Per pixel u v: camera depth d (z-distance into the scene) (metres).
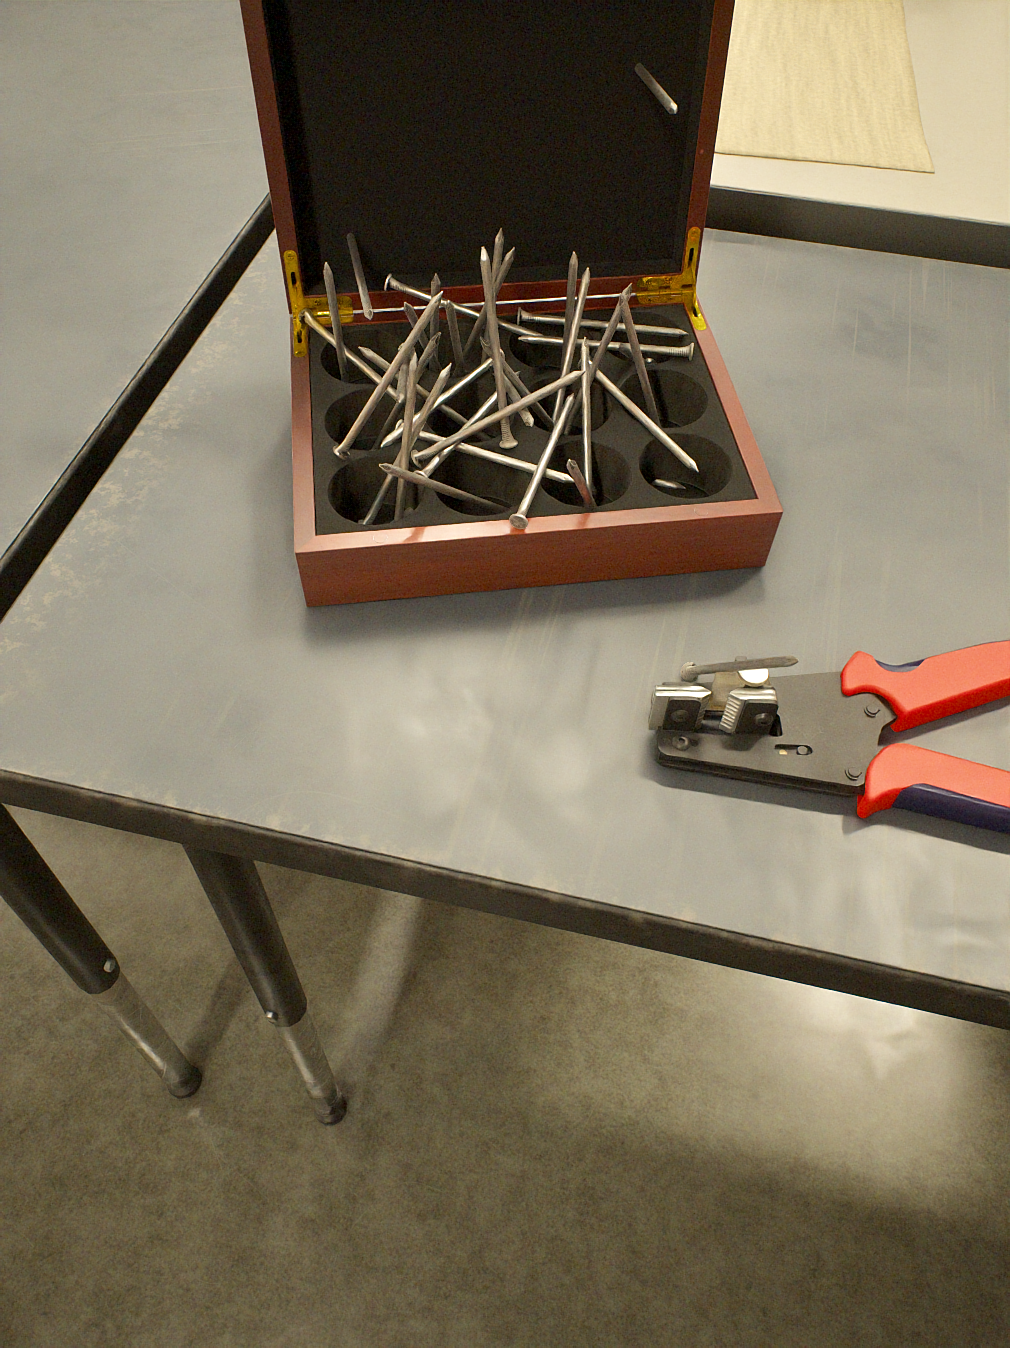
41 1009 1.106
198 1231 0.981
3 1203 0.993
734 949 0.391
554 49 0.486
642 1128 1.043
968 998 0.378
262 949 0.687
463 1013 1.111
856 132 0.723
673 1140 1.037
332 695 0.448
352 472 0.486
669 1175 1.017
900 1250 0.981
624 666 0.460
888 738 0.439
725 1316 0.946
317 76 0.481
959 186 0.683
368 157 0.509
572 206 0.539
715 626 0.475
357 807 0.415
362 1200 0.999
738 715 0.421
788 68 0.783
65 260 0.649
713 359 0.529
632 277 0.553
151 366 0.591
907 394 0.581
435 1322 0.940
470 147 0.512
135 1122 1.039
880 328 0.619
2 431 0.549
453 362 0.563
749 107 0.743
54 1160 1.016
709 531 0.471
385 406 0.519
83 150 0.733
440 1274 0.963
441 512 0.463
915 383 0.587
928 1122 1.051
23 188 0.701
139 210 0.686
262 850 0.419
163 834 0.429
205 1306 0.944
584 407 0.485
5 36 0.845
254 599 0.481
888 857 0.405
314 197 0.519
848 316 0.626
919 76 0.782
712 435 0.496
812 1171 1.021
